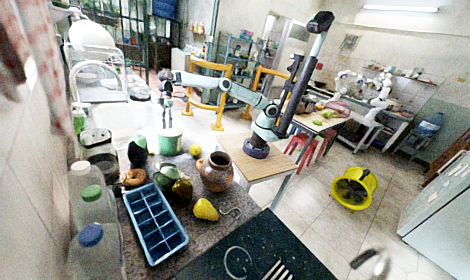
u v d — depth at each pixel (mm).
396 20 3374
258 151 979
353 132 3791
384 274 162
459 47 2878
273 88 4718
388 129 3454
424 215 1563
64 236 426
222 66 2405
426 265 1566
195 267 412
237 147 1051
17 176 259
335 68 4310
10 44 211
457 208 1407
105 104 1152
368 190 1720
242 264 439
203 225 588
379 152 3526
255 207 698
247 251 469
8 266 192
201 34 4278
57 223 395
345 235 1656
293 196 1954
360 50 3879
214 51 3086
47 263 294
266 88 4734
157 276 446
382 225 1866
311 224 1681
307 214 1775
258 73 3151
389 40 3497
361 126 3835
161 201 602
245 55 3326
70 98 1121
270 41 5493
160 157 831
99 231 306
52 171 451
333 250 1498
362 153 3347
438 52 3053
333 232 1656
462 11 2797
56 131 248
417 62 3261
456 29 2870
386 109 3324
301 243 522
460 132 3021
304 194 2020
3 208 207
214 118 3271
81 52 973
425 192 1818
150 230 535
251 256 460
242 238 497
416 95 3339
